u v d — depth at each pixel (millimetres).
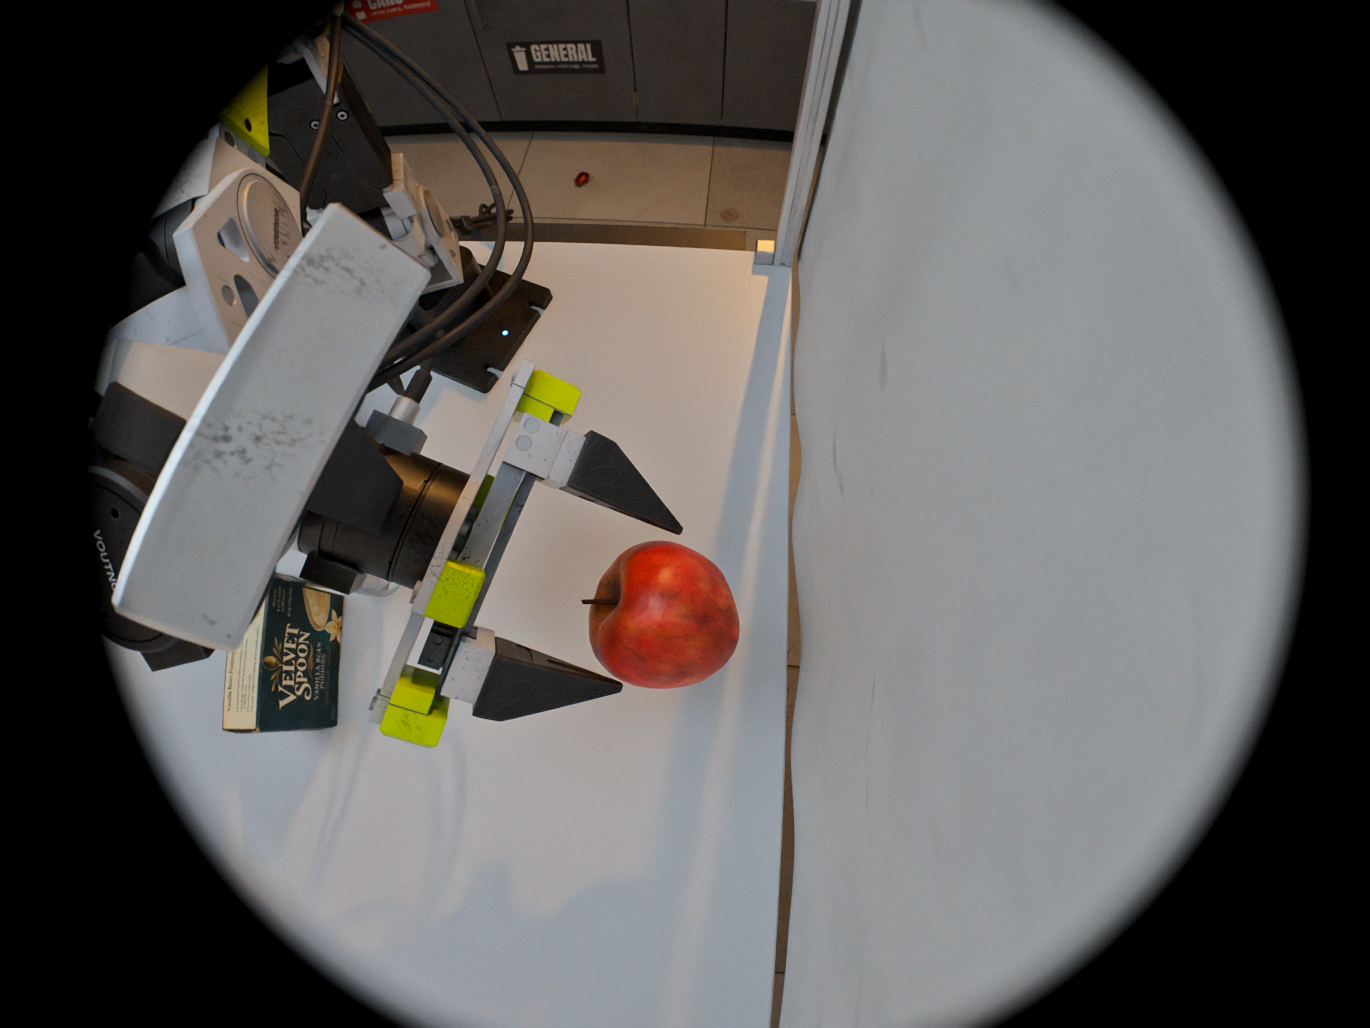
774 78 1514
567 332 520
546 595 435
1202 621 71
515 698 210
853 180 304
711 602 236
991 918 115
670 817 382
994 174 138
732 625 244
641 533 453
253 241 155
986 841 123
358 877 361
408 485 197
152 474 119
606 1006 336
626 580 235
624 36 1419
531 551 447
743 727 403
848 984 222
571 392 237
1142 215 88
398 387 313
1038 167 118
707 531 454
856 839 229
